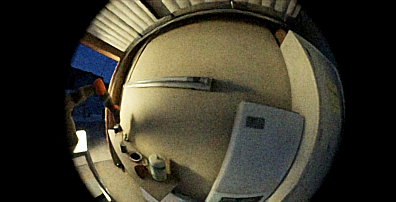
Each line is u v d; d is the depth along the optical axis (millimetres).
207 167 395
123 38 347
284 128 182
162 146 488
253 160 205
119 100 856
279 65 325
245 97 386
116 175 368
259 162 196
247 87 386
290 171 123
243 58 403
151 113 540
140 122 578
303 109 172
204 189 374
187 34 555
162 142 490
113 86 644
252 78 381
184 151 441
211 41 473
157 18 299
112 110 427
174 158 455
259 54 373
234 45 424
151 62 632
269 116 209
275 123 199
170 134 476
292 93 279
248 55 395
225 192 205
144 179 277
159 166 348
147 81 485
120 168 589
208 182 377
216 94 427
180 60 518
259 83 368
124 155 374
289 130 172
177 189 425
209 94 436
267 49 353
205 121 428
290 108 291
